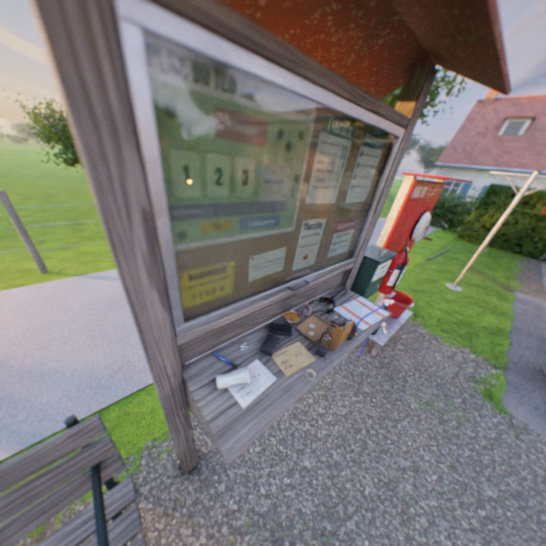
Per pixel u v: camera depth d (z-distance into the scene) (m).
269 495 1.126
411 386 1.801
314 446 1.343
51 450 0.596
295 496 1.133
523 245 5.633
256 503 1.094
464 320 2.747
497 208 5.847
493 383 1.917
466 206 7.657
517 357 2.245
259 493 1.128
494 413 1.664
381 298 2.655
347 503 1.130
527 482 1.294
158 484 1.118
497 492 1.236
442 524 1.098
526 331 2.676
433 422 1.553
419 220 1.965
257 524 1.032
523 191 2.734
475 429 1.541
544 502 1.219
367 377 1.834
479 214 6.163
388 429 1.478
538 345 2.457
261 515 1.059
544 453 1.446
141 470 1.159
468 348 2.289
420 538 1.047
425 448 1.398
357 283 1.444
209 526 1.011
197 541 0.968
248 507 1.079
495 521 1.128
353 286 1.474
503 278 4.156
